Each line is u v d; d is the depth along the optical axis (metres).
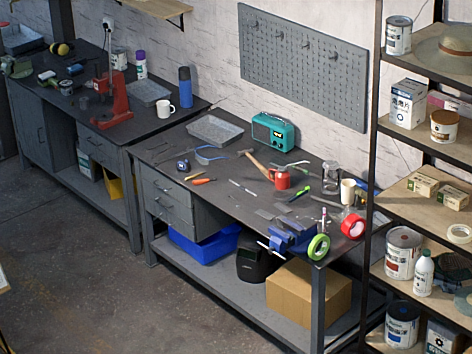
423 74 3.257
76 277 5.097
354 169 4.452
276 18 4.440
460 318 3.650
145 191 4.861
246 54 4.745
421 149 3.414
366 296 4.033
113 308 4.844
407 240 3.849
